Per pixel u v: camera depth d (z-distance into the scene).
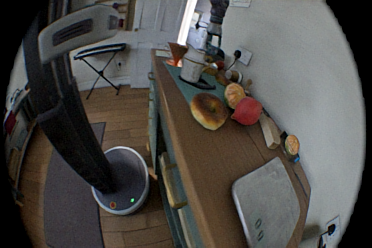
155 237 0.641
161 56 0.499
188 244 0.366
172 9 1.050
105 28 0.123
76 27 0.065
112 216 0.625
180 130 0.195
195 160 0.164
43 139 0.550
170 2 0.953
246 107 0.226
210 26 0.318
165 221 0.754
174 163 0.264
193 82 0.321
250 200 0.121
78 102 0.273
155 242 0.613
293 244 0.069
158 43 1.408
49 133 0.129
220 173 0.161
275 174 0.165
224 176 0.159
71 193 0.527
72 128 0.223
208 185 0.143
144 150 1.134
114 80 1.672
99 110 1.270
